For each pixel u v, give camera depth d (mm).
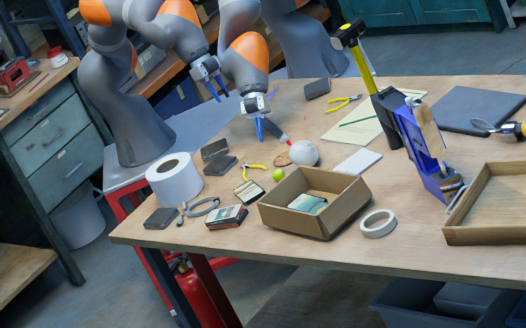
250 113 4065
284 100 4345
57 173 5505
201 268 4331
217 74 4056
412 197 3463
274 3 4562
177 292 4122
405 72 6077
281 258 3498
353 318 4164
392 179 3591
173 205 3999
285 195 3678
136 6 4095
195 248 3744
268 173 3935
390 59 6272
